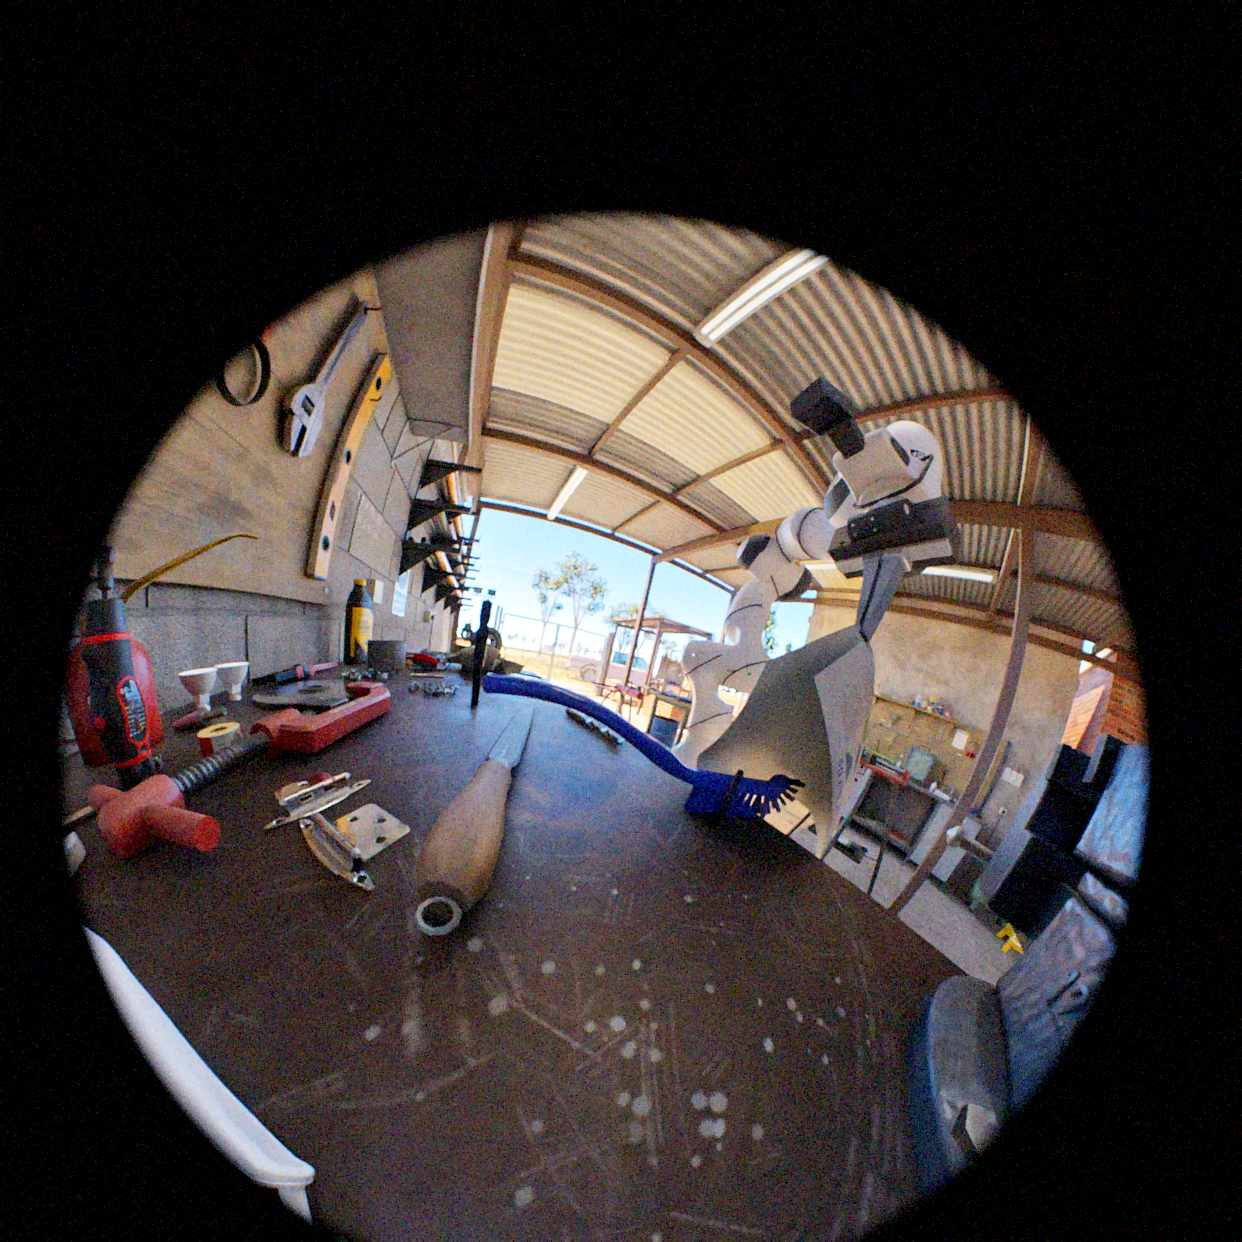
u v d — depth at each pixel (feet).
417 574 3.656
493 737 0.838
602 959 0.258
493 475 5.949
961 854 4.010
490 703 1.276
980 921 2.884
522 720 0.984
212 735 0.248
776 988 0.230
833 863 5.532
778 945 0.296
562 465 5.547
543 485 6.674
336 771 0.424
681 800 0.709
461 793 0.357
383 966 0.172
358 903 0.219
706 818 0.639
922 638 5.947
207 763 0.184
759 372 1.517
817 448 2.672
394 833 0.339
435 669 2.067
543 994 0.205
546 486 6.735
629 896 0.360
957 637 4.645
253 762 0.325
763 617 1.836
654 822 0.573
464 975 0.199
